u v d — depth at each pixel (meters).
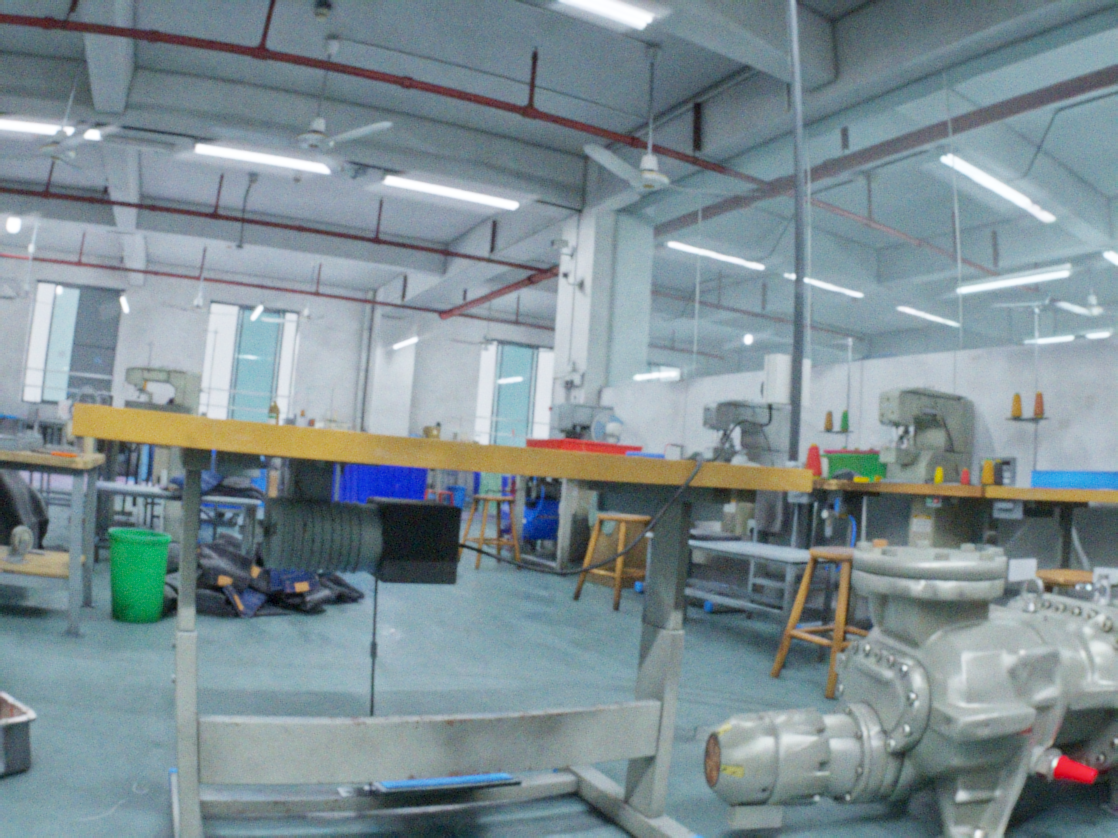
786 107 4.604
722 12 3.848
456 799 1.508
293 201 8.775
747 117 4.979
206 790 1.332
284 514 1.099
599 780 1.599
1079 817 1.340
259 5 4.543
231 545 3.476
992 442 3.320
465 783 1.363
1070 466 2.916
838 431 3.975
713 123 5.322
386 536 1.151
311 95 5.941
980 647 1.334
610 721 1.371
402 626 3.355
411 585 4.498
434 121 6.392
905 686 1.371
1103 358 2.803
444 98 5.959
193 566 1.083
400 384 13.184
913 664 1.387
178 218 8.793
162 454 4.552
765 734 1.422
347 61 5.362
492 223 8.807
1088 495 2.247
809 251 4.666
